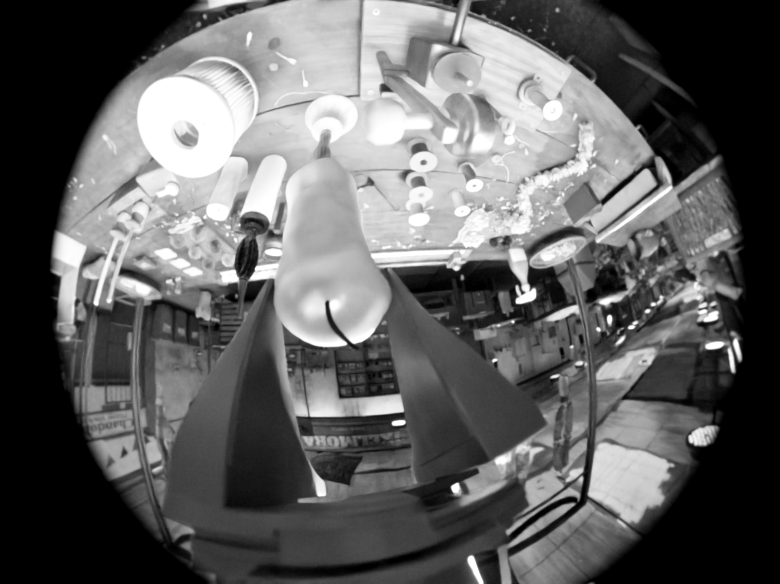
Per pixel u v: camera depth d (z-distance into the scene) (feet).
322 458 7.383
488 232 2.090
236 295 8.813
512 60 0.422
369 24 0.312
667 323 9.515
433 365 0.169
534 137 0.900
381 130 0.206
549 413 8.170
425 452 0.211
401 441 11.621
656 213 0.855
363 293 0.235
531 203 1.604
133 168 0.386
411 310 0.220
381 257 2.340
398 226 1.875
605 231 1.382
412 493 0.176
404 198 1.516
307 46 0.370
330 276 0.199
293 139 0.838
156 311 7.425
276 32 0.264
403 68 0.265
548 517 1.874
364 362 16.527
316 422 11.892
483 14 0.832
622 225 1.154
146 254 1.104
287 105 0.640
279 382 0.212
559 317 12.386
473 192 1.490
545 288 16.348
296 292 0.195
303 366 9.126
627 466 1.682
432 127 0.235
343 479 5.638
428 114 0.222
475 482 4.665
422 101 0.235
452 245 2.345
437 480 0.192
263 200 0.793
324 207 0.266
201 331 13.324
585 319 2.544
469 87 0.459
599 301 14.247
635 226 1.143
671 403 2.256
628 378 6.201
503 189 1.444
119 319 4.343
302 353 9.329
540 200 1.549
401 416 12.814
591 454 1.722
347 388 15.717
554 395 11.071
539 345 21.405
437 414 0.168
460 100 0.200
